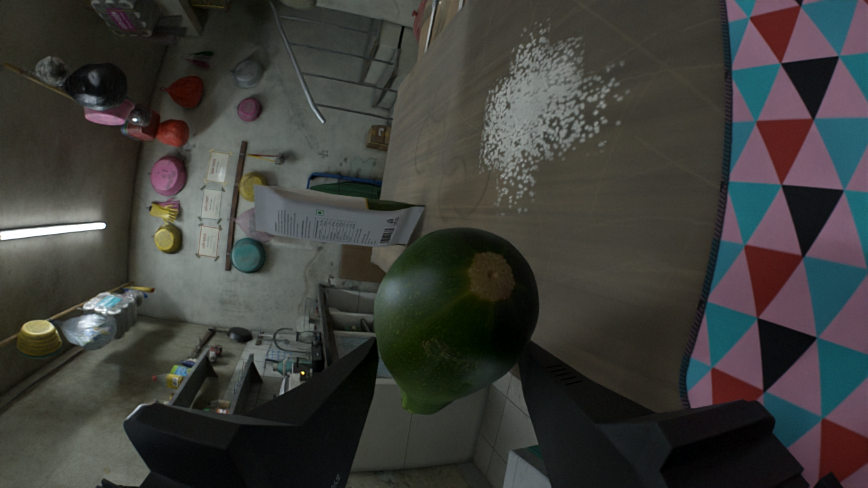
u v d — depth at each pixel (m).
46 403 0.974
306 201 0.336
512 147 0.224
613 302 0.132
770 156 0.071
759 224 0.074
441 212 0.336
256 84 2.776
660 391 0.102
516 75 0.228
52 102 1.140
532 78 0.207
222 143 2.730
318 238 0.378
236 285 2.891
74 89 1.008
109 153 1.930
